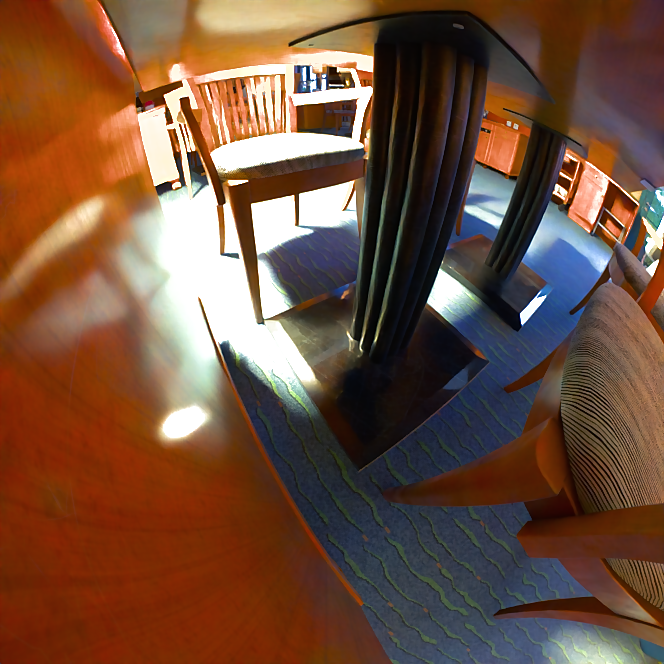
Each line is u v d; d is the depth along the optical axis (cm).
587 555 5.0
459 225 113.2
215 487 11.4
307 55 27.0
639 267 30.6
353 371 61.9
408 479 49.8
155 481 6.4
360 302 56.7
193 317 36.8
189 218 135.7
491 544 36.9
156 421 9.0
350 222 122.7
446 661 14.8
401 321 53.7
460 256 96.2
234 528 10.1
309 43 18.5
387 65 19.6
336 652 5.8
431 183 27.8
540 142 45.3
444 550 38.3
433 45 12.6
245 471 20.4
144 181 27.5
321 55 27.3
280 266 98.0
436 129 21.8
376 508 46.1
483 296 83.9
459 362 63.0
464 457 51.9
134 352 9.8
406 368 62.2
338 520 44.6
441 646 19.5
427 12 5.8
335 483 49.9
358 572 37.0
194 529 6.7
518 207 69.0
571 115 14.0
